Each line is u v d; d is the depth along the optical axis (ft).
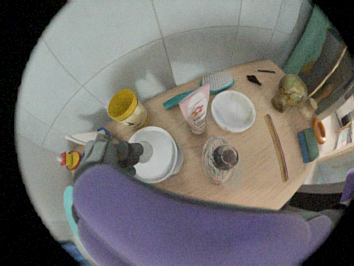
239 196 0.598
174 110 0.880
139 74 0.696
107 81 0.585
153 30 0.454
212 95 0.905
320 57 1.032
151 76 0.769
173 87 0.998
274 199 0.539
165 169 0.532
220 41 0.712
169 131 0.816
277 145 0.692
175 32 0.526
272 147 0.693
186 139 0.782
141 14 0.324
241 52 0.904
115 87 0.668
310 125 0.701
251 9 0.420
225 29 0.607
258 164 0.663
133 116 0.641
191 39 0.620
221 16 0.486
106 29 0.291
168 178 0.624
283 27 0.592
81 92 0.496
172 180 0.682
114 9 0.210
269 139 0.719
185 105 0.448
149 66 0.681
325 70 1.080
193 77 0.997
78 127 0.697
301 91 0.545
